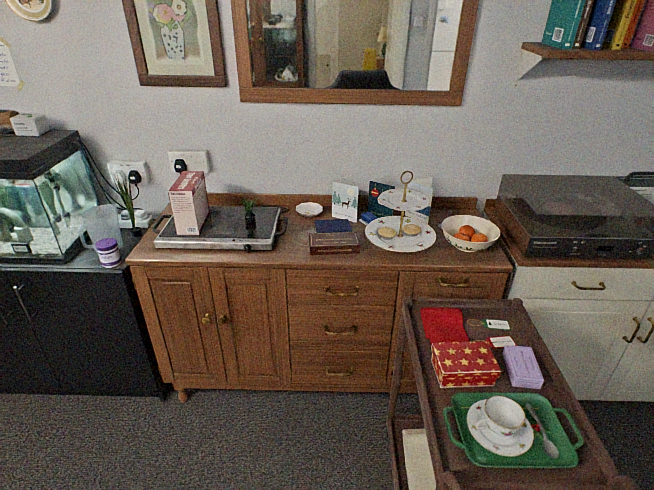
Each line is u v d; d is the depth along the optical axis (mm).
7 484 1559
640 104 1536
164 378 1703
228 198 1726
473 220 1534
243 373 1690
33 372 1752
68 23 1426
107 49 1467
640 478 1606
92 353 1687
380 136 1614
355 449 1692
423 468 1489
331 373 1621
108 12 1406
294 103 1554
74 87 1536
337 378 1682
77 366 1729
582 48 1301
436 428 981
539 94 1523
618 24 1263
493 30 1416
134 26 1408
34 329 1622
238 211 1610
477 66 1477
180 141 1637
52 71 1508
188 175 1479
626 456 1681
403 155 1653
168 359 1644
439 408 1027
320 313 1503
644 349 1639
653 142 1609
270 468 1622
